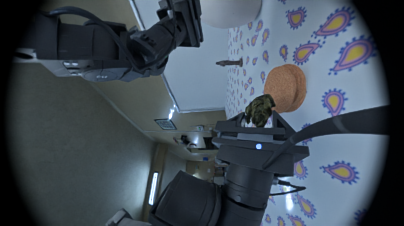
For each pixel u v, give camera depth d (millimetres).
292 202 77
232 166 80
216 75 752
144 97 1258
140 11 292
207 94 956
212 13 136
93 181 746
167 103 1359
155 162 2743
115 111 1478
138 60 89
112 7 259
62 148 429
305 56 64
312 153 68
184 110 1215
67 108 532
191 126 1869
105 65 59
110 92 1136
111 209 830
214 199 52
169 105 1396
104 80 86
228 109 886
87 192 583
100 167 955
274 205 119
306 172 71
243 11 114
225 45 512
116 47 69
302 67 76
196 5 73
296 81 87
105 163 1078
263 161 56
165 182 3193
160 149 3071
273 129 62
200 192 56
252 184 52
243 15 125
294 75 88
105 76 77
